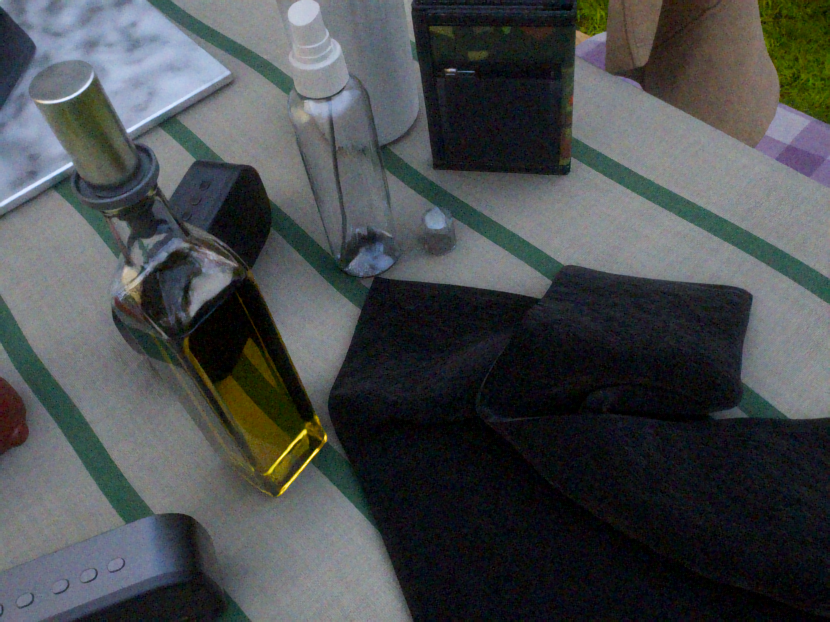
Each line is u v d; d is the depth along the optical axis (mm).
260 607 407
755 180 521
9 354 523
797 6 1798
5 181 607
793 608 370
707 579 383
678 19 630
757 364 450
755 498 384
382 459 441
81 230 581
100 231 578
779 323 463
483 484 426
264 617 404
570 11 451
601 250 510
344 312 508
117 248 566
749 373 447
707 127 557
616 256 506
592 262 506
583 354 409
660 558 392
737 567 363
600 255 508
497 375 422
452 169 567
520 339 413
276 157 599
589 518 408
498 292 496
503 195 548
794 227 497
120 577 358
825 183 889
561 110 507
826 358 447
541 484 421
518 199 544
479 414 421
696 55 625
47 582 361
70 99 249
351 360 477
